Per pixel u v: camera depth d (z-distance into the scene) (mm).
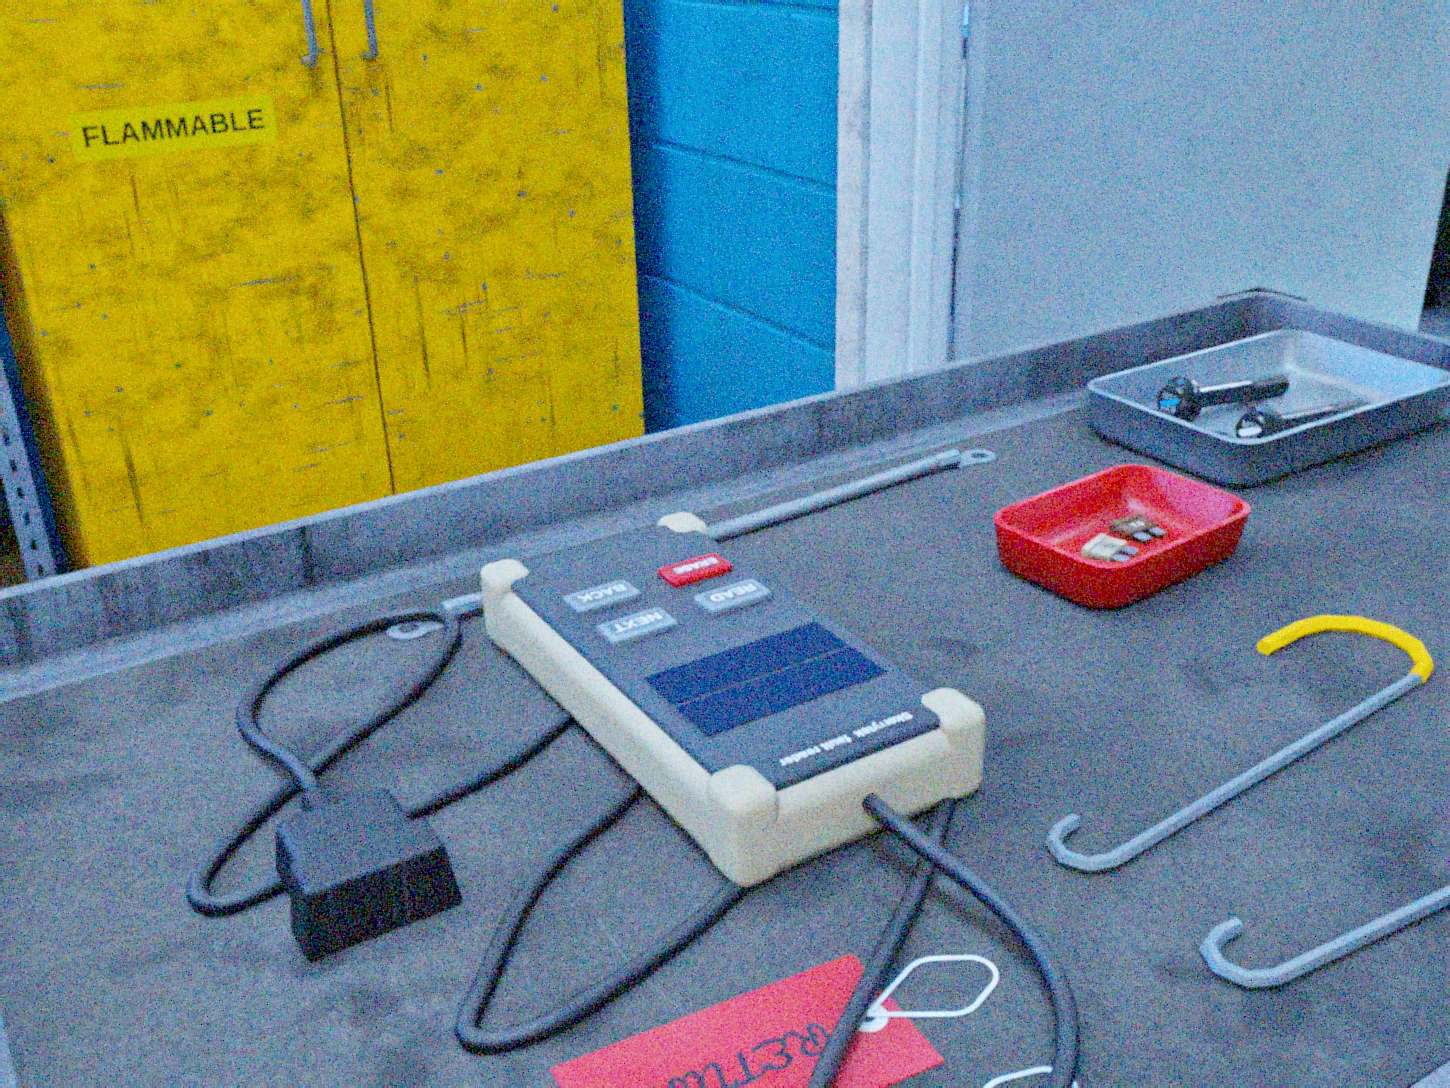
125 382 1959
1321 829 446
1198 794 465
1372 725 499
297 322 2055
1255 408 712
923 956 399
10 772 493
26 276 1846
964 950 401
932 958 397
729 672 476
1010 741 495
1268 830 447
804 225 2005
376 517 609
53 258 1855
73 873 442
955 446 745
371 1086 361
